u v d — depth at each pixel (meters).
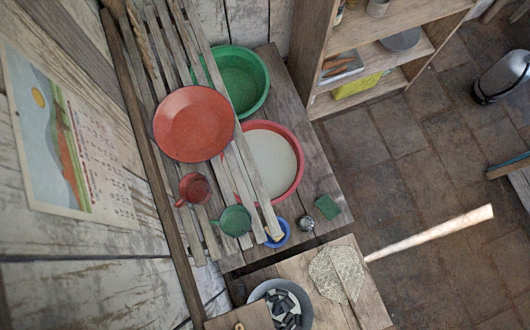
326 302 1.473
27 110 0.440
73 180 0.498
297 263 1.515
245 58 1.549
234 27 1.511
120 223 0.615
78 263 0.433
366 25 1.427
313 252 1.527
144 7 1.133
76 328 0.377
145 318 0.572
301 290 1.417
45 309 0.339
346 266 1.504
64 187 0.464
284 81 1.607
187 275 0.859
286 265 1.514
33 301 0.326
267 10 1.486
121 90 0.992
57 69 0.590
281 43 1.770
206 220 0.953
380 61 1.785
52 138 0.480
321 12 1.210
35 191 0.394
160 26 1.162
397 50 1.716
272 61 1.634
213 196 0.970
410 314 1.915
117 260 0.551
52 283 0.366
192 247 0.935
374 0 1.429
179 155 0.980
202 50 1.089
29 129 0.429
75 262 0.427
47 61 0.560
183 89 1.027
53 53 0.597
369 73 1.768
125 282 0.549
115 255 0.557
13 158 0.378
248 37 1.617
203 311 0.870
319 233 1.430
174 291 0.788
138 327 0.533
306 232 1.431
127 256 0.616
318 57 1.405
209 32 1.479
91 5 1.002
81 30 0.814
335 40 1.410
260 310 0.817
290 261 1.518
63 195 0.454
